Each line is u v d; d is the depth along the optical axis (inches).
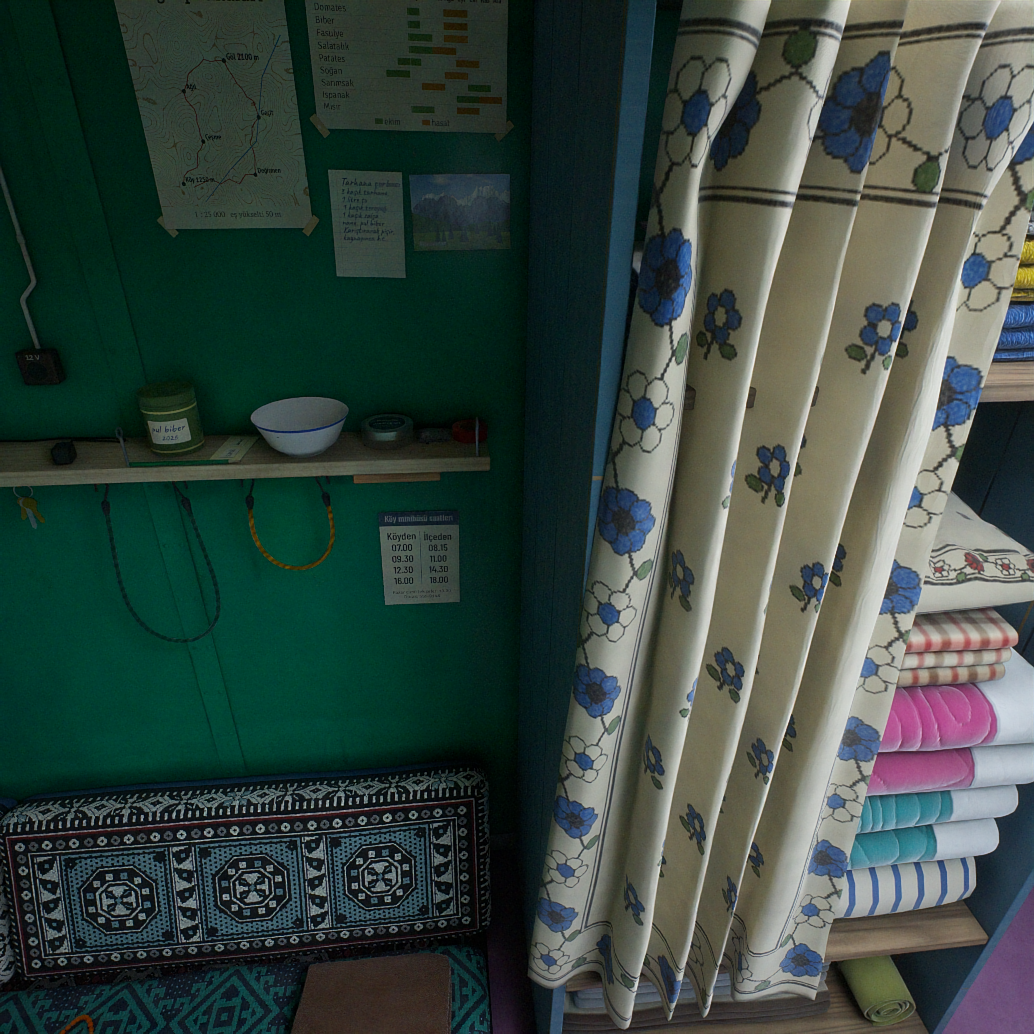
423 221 40.23
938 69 19.40
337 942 58.05
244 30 34.98
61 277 39.66
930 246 22.80
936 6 19.18
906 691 38.23
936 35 19.30
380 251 40.77
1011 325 27.76
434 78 36.88
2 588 48.98
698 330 24.36
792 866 35.65
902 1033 53.36
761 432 25.36
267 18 34.84
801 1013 53.92
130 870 55.01
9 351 41.32
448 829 57.80
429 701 58.68
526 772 55.03
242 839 55.72
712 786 32.56
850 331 23.66
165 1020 52.18
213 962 57.30
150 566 49.43
